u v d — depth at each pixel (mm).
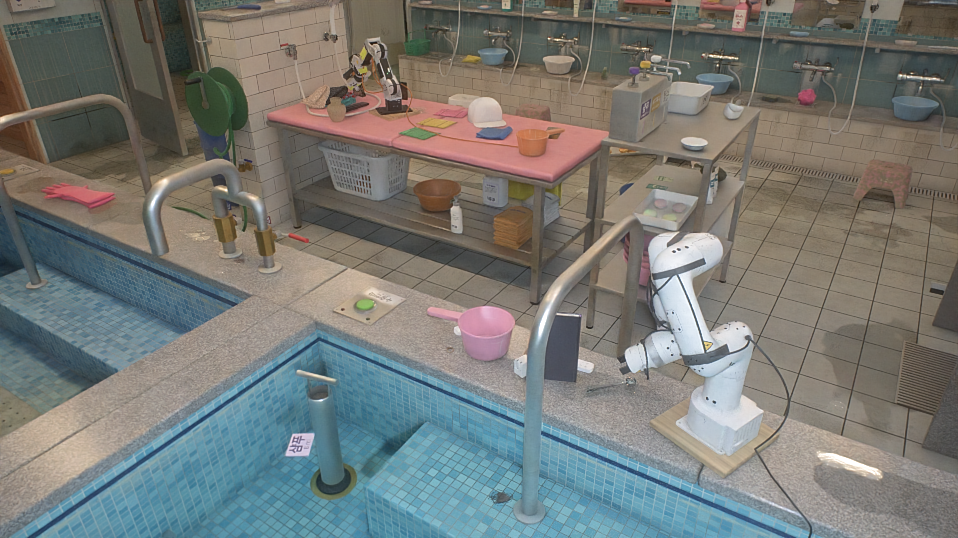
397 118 3593
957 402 2265
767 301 3271
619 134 2622
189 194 4520
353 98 3866
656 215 2779
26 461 1483
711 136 2666
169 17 7919
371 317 1970
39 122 4946
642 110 2557
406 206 3770
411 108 3714
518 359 1713
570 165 3006
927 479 1414
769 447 1500
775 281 3439
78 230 2592
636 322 3121
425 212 3696
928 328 3057
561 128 3136
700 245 1361
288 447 1616
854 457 1471
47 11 4800
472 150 3146
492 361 1785
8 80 4749
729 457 1452
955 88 4415
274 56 3737
